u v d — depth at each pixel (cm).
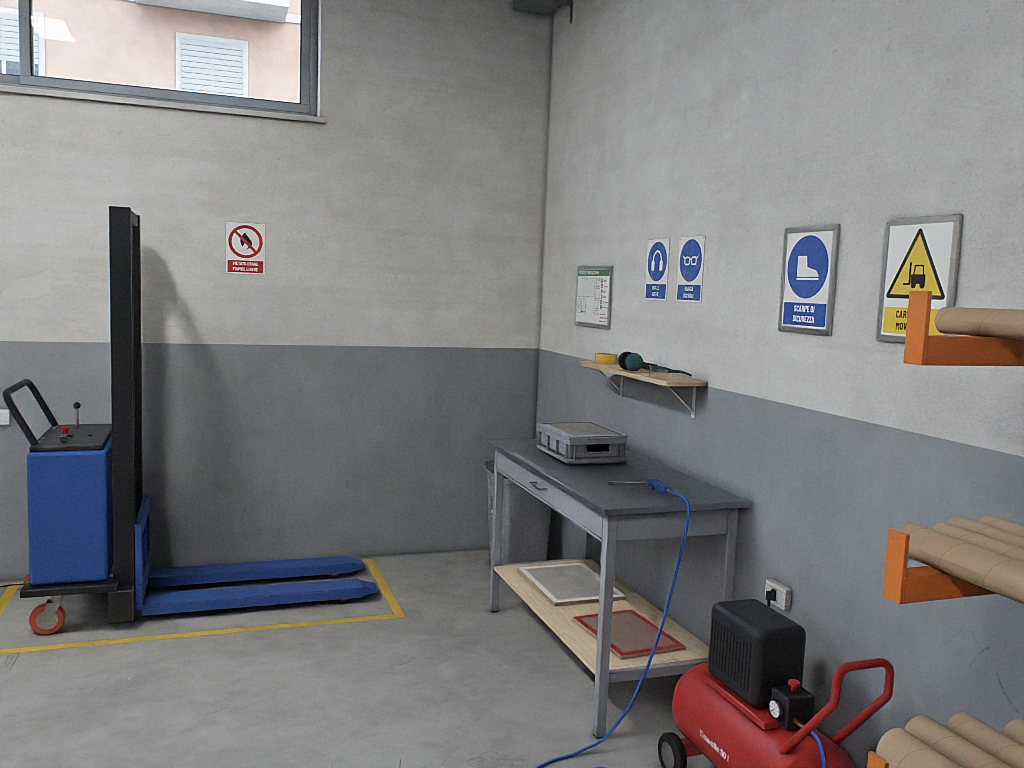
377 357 517.0
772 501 321.5
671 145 392.3
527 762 307.1
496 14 516.6
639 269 421.6
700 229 369.1
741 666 272.6
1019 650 223.3
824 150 294.4
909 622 258.4
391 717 335.1
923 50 253.5
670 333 393.2
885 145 267.8
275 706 340.2
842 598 285.9
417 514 536.8
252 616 429.4
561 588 409.4
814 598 299.1
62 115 447.8
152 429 480.0
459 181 521.0
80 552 398.4
